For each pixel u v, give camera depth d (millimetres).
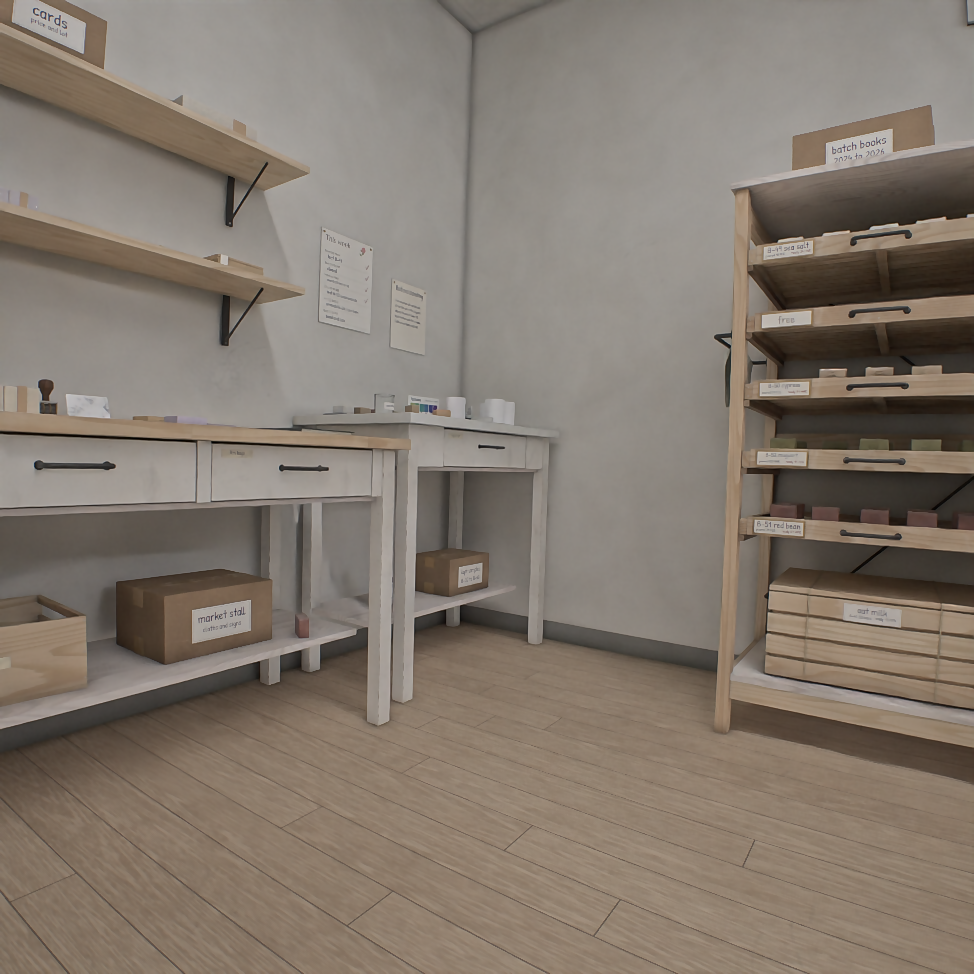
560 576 2582
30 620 1377
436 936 925
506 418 2490
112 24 1542
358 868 1082
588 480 2507
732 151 2170
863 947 902
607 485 2461
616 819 1265
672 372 2309
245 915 949
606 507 2464
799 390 1584
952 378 1398
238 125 1642
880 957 880
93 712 1596
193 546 1822
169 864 1061
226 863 1075
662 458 2335
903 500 1897
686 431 2282
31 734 1473
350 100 2229
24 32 1217
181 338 1762
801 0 2023
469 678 2100
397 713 1784
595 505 2491
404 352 2535
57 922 899
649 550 2367
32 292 1443
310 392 2154
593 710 1849
